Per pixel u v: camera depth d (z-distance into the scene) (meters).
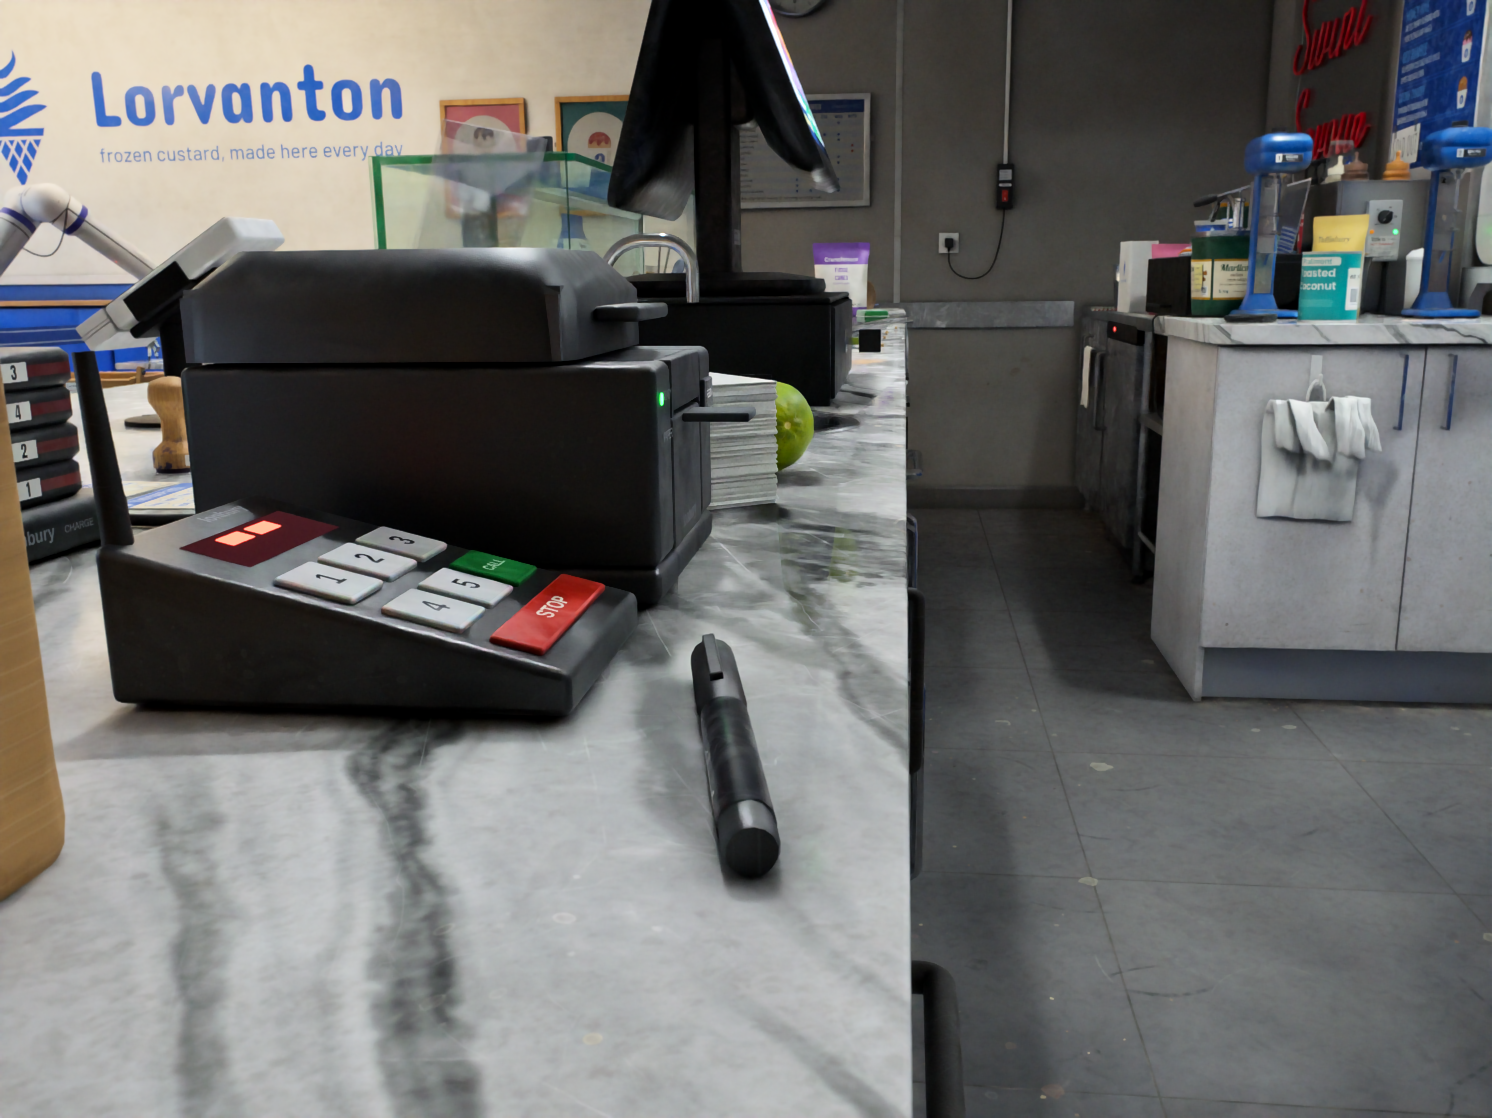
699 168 1.335
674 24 1.206
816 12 5.294
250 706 0.358
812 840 0.275
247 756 0.327
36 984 0.222
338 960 0.229
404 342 0.453
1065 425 5.539
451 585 0.385
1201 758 2.724
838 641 0.424
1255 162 3.094
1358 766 2.670
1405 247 3.520
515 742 0.335
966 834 2.368
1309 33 4.535
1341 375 2.864
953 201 5.392
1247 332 2.848
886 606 0.468
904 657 0.406
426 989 0.219
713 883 0.256
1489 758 2.705
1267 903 2.097
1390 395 2.861
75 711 0.363
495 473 0.459
